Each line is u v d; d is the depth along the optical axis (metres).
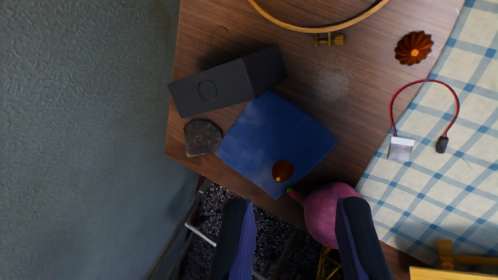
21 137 0.487
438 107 0.251
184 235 1.709
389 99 0.266
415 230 0.316
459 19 0.218
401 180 0.296
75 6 0.469
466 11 0.214
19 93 0.451
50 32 0.451
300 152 0.332
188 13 0.311
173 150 0.424
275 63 0.271
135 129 0.774
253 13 0.282
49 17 0.439
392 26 0.238
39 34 0.437
